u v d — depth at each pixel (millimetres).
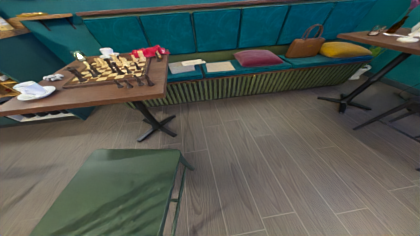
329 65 1300
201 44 1292
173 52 1318
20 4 941
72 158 1057
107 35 1112
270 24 1230
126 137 1195
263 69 1222
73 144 1164
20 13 979
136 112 1461
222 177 887
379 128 1130
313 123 1210
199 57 1462
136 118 1385
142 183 496
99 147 1125
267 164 940
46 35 1114
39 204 819
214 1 1088
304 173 880
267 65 1194
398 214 698
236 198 791
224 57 1508
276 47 1498
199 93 1394
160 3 1048
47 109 476
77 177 526
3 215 784
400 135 1067
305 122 1225
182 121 1316
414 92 1444
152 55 795
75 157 1062
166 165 546
